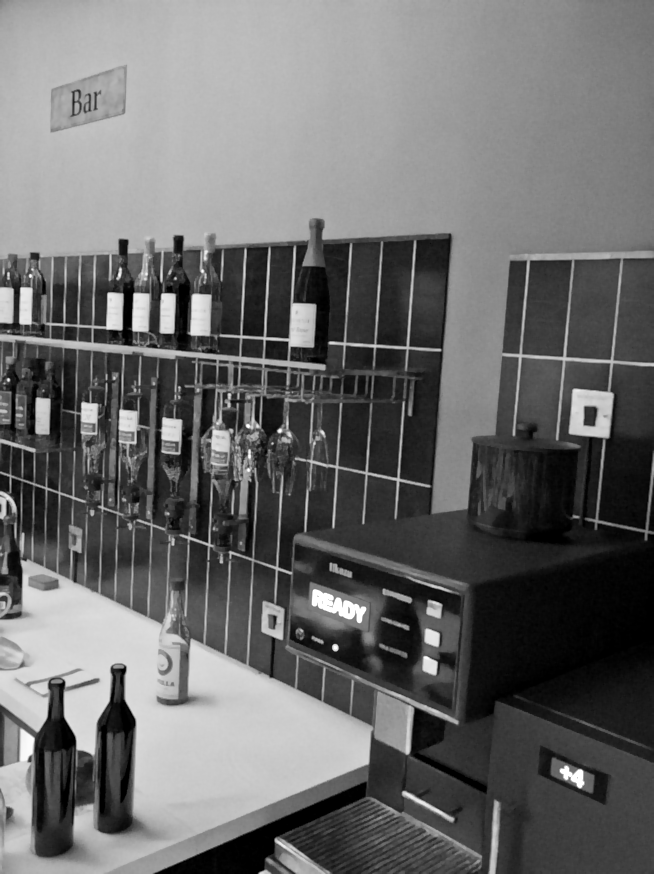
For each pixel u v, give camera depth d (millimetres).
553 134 1730
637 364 1617
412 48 1975
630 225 1623
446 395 1941
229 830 1684
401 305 2017
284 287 2300
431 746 1522
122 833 1618
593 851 1109
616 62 1632
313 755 1965
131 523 2727
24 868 1497
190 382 2612
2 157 3465
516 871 1193
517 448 1455
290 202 2281
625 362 1633
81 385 3073
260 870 1755
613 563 1438
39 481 3323
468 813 1468
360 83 2092
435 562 1290
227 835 1682
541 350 1759
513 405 1811
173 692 2170
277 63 2298
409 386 2008
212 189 2514
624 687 1284
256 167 2373
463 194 1890
